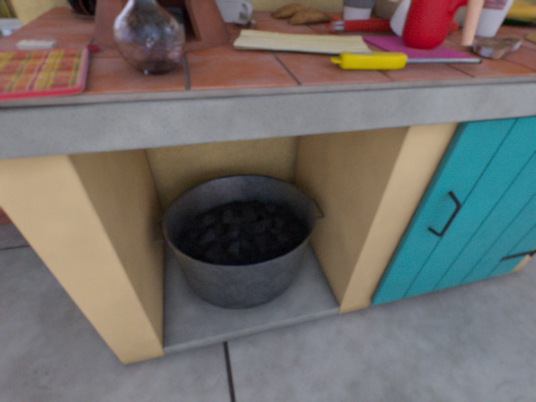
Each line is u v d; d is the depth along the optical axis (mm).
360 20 674
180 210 963
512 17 866
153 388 818
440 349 940
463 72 492
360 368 885
